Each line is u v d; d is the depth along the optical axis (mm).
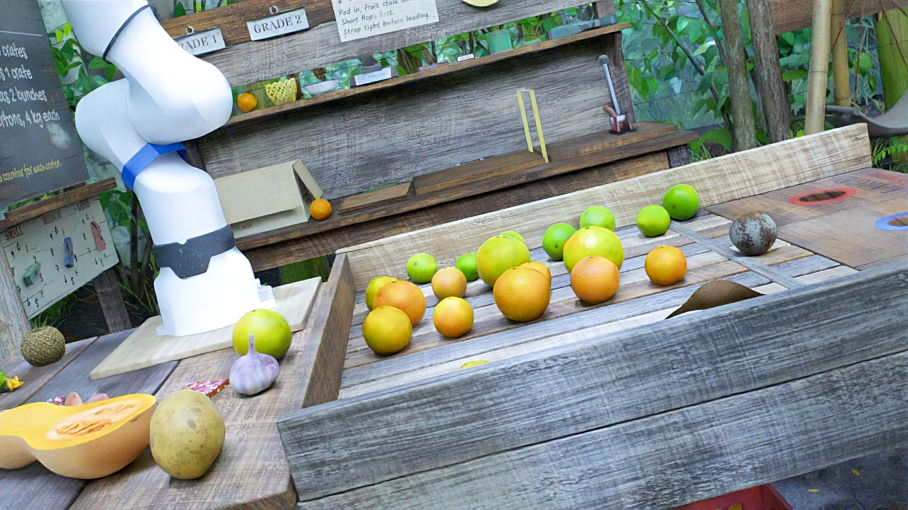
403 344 1101
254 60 2912
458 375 740
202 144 3006
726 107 4231
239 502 725
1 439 873
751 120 3670
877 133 2655
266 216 2603
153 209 1291
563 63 3037
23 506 818
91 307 4062
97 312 4032
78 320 3914
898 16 4220
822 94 2571
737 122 3675
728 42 3584
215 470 802
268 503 726
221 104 1255
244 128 3005
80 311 4027
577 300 1156
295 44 2911
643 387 749
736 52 3584
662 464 764
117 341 1449
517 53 2848
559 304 1157
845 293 745
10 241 1771
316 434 737
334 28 2910
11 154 1880
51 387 1248
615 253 1179
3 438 871
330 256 4671
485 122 3058
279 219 2608
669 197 1449
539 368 739
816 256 1101
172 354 1229
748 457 769
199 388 1045
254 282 1388
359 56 2933
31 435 849
